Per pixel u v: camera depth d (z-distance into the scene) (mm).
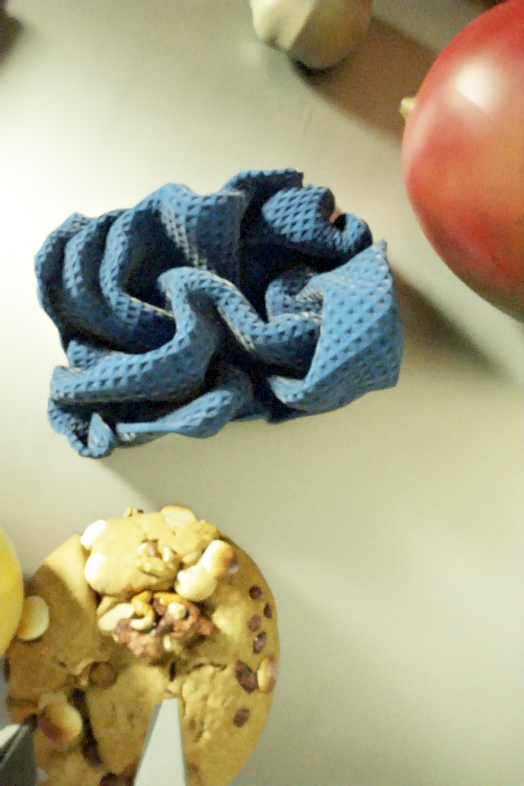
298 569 251
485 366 274
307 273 251
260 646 214
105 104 272
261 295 256
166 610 206
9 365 250
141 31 279
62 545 228
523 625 258
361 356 215
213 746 204
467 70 208
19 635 203
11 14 273
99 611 206
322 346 217
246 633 212
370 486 260
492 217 209
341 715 244
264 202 253
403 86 291
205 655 207
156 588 211
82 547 218
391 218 280
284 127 280
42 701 201
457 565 259
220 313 233
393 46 293
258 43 285
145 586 208
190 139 274
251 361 249
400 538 258
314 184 278
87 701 199
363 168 282
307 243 247
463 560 260
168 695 201
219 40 283
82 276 232
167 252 255
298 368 238
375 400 266
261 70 283
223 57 282
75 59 273
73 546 218
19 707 205
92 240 241
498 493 266
